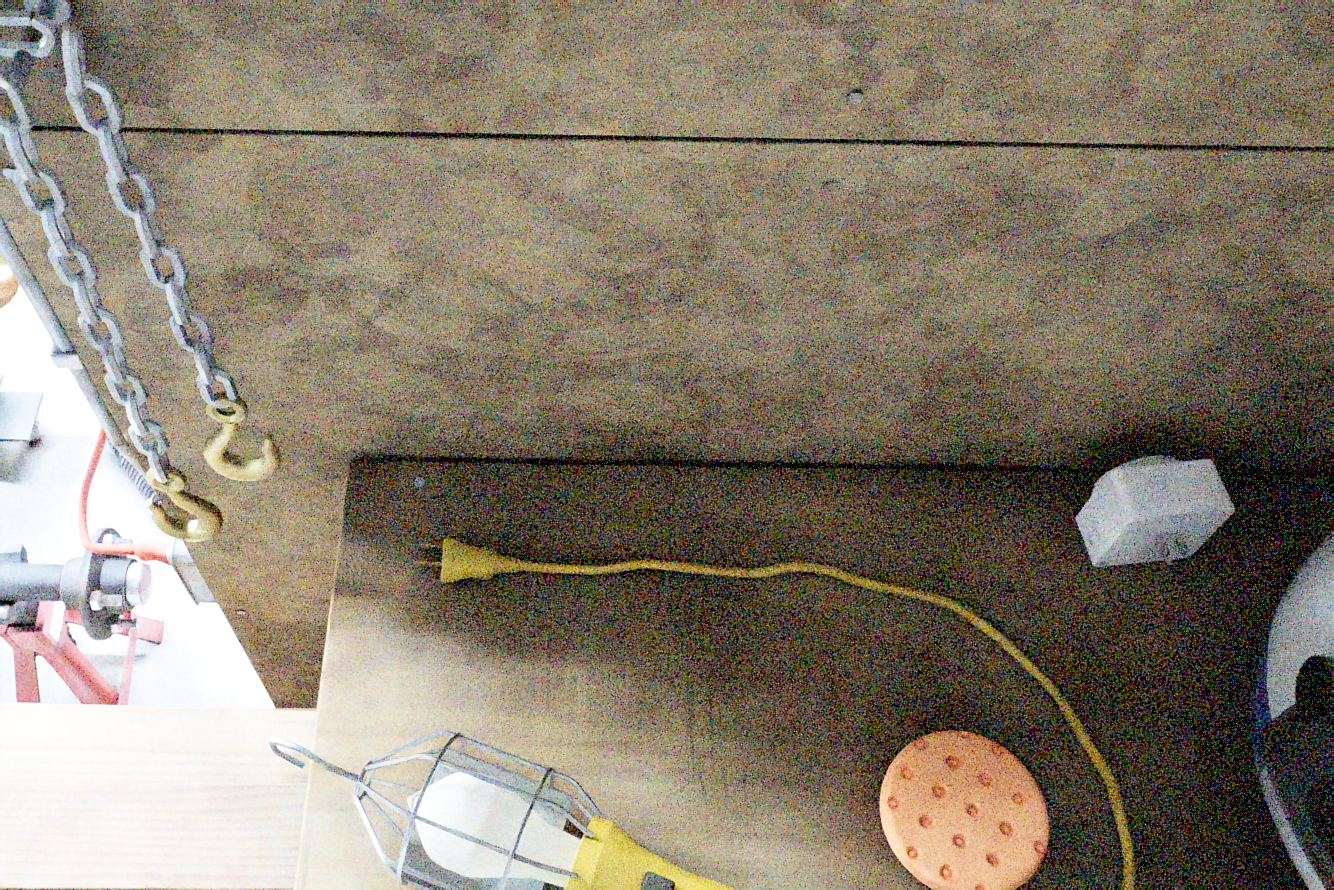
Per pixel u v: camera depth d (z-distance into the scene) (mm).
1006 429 868
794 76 601
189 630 1792
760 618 837
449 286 741
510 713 798
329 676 811
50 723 1109
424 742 787
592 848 682
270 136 639
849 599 845
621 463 914
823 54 589
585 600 843
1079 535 875
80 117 572
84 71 560
